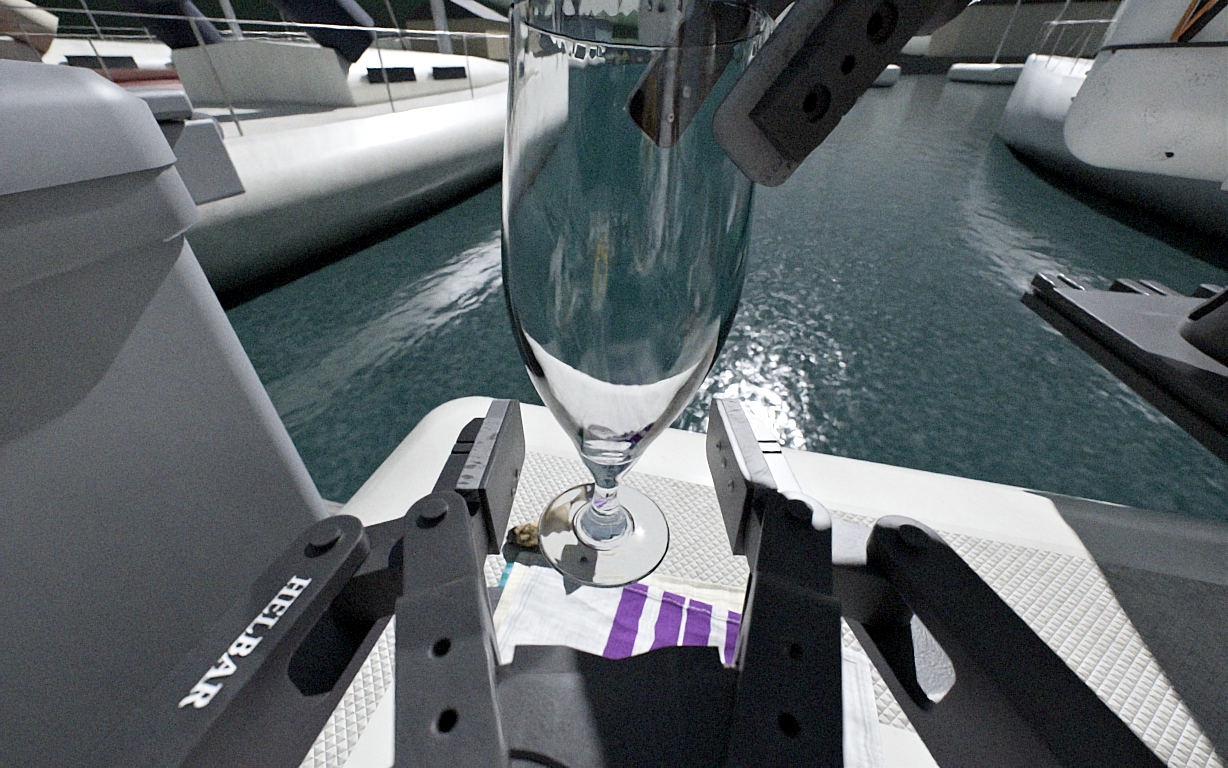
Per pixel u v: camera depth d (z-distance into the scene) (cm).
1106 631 23.9
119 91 29.5
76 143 27.1
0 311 26.3
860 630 8.5
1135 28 36.4
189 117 36.7
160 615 38.3
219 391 39.7
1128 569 26.8
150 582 37.0
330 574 7.4
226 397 40.4
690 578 26.4
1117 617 24.5
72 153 27.0
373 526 8.9
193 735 5.5
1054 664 6.0
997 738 5.9
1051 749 5.2
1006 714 5.8
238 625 6.7
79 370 30.2
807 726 5.1
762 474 9.4
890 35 8.2
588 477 32.9
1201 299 46.7
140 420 34.2
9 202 25.1
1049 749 5.3
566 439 36.7
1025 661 6.1
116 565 34.4
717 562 27.3
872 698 21.2
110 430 32.5
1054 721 5.5
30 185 25.5
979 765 6.2
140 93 32.7
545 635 23.3
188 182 37.0
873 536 8.0
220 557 42.6
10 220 25.2
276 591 7.2
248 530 45.0
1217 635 23.7
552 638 23.2
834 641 5.9
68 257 27.7
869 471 34.4
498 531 10.2
